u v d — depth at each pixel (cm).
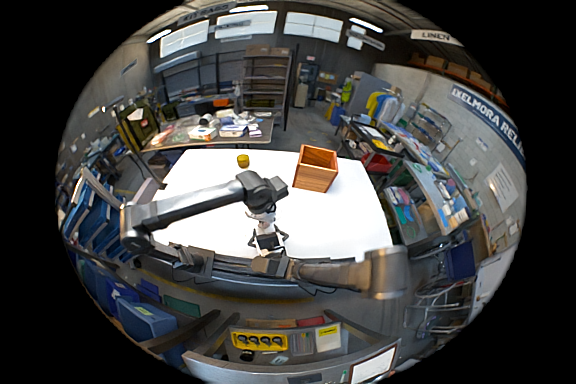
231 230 56.7
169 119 202.8
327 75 428.8
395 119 195.5
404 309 64.3
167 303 51.2
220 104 191.0
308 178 68.6
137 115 58.8
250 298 82.0
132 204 13.0
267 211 37.3
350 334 54.5
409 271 101.2
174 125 121.3
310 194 75.7
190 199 19.3
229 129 99.6
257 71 193.2
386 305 74.9
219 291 80.7
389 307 72.1
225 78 195.5
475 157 93.4
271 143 227.7
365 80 197.3
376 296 10.2
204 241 50.6
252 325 59.4
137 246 11.0
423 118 211.6
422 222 107.0
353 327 35.9
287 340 37.0
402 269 11.0
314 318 72.4
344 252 55.5
